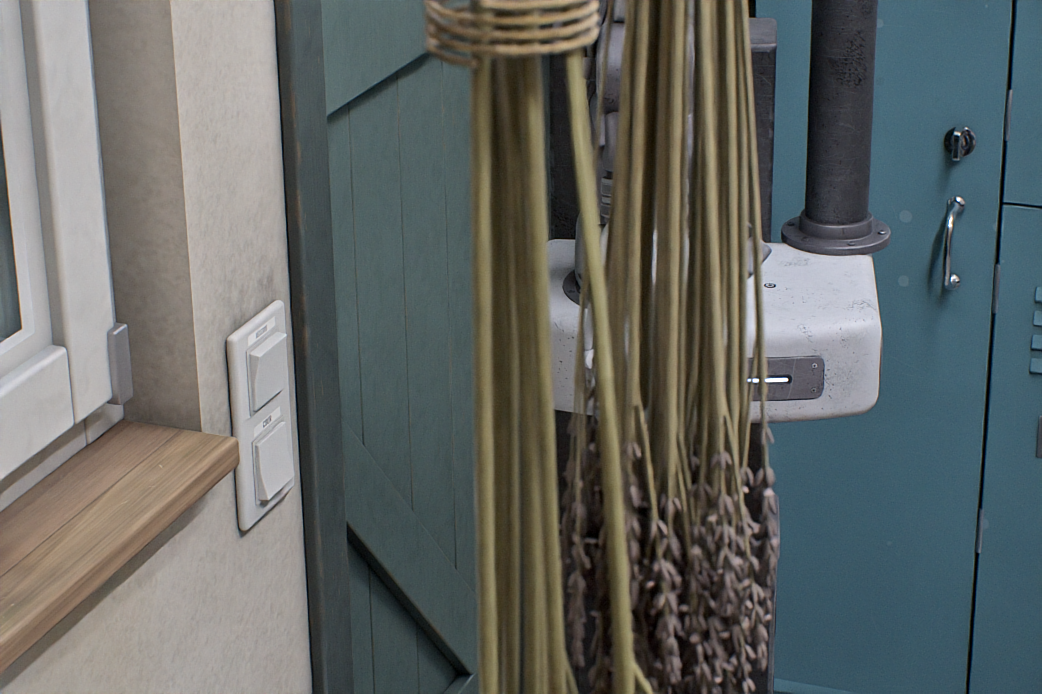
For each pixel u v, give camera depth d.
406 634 2.782
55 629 1.477
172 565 1.614
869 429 2.878
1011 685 2.937
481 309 0.559
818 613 3.000
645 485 0.748
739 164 0.703
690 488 0.730
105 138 1.569
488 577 0.583
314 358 1.756
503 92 0.555
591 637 2.100
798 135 2.771
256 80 1.640
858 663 3.005
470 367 2.868
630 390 0.701
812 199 1.917
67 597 1.427
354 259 2.507
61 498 1.534
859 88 1.871
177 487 1.547
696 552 0.721
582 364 0.724
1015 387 2.788
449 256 2.757
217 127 1.595
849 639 2.997
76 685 1.511
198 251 1.592
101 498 1.533
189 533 1.632
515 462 0.605
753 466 2.025
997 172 2.699
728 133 0.682
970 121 2.689
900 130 2.723
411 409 2.707
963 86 2.677
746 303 0.721
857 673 3.011
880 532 2.925
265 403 1.691
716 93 0.680
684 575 0.729
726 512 0.744
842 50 1.856
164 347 1.615
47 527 1.495
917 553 2.917
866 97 1.878
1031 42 2.630
